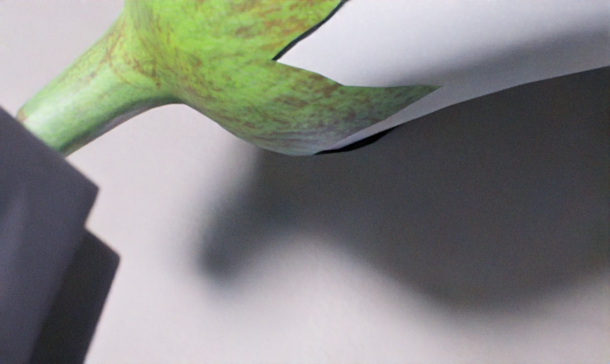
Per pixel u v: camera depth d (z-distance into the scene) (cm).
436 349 26.5
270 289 25.7
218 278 25.5
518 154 24.8
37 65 23.4
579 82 24.3
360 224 25.2
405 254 25.6
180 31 18.6
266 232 25.1
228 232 25.1
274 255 25.4
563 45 18.3
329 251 25.4
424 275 25.8
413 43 18.2
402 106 19.0
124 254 25.1
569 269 26.0
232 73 18.5
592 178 25.2
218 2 18.1
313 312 26.0
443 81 18.8
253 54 18.2
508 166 24.9
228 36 18.2
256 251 25.3
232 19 18.1
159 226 24.9
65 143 20.4
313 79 18.4
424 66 18.5
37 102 20.4
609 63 19.3
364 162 24.7
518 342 26.6
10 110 23.7
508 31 18.0
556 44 18.3
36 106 20.4
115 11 23.1
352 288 25.8
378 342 26.4
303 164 24.6
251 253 25.3
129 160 24.3
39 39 23.2
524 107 24.4
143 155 24.3
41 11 23.0
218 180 24.6
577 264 26.0
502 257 25.8
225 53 18.3
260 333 26.1
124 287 25.4
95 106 20.2
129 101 20.2
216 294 25.6
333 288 25.8
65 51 23.3
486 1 17.7
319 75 18.4
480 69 18.7
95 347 25.9
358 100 18.7
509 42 18.2
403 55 18.3
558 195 25.3
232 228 25.1
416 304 26.1
